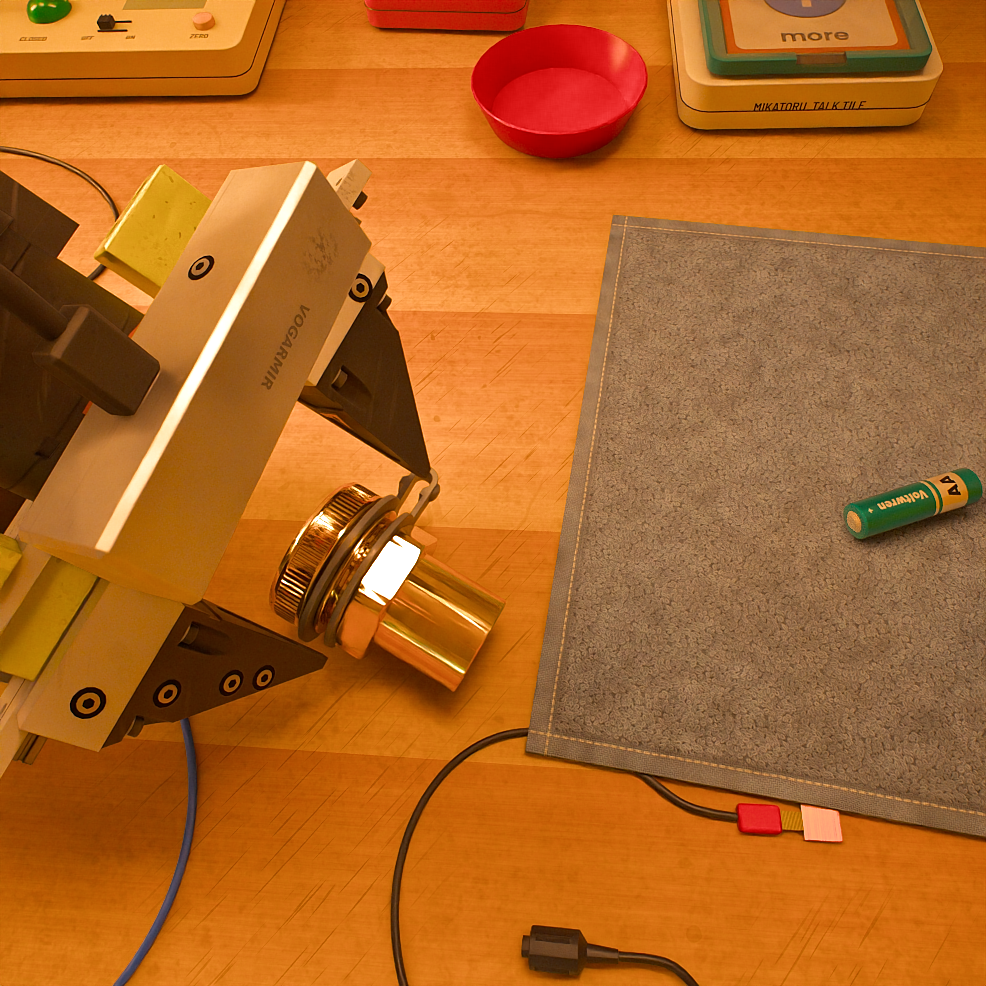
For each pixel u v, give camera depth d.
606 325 0.350
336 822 0.259
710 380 0.332
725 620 0.281
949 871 0.242
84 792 0.268
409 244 0.387
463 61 0.458
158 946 0.244
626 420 0.324
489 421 0.333
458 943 0.240
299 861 0.254
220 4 0.446
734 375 0.332
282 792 0.264
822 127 0.412
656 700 0.268
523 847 0.252
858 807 0.248
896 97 0.390
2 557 0.175
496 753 0.267
